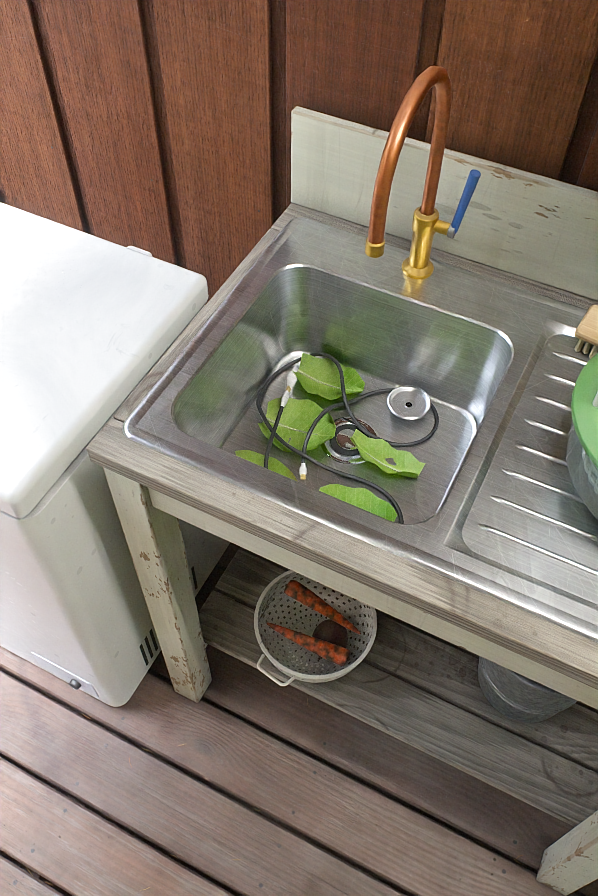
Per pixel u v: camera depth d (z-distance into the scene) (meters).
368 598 0.990
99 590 1.325
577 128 1.037
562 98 1.007
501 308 1.152
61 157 1.520
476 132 1.094
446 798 1.588
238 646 1.574
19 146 1.552
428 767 1.623
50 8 1.275
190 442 1.003
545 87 1.007
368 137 1.143
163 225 1.526
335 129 1.159
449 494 0.960
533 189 1.083
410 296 1.166
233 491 0.963
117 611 1.427
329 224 1.267
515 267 1.189
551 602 0.876
